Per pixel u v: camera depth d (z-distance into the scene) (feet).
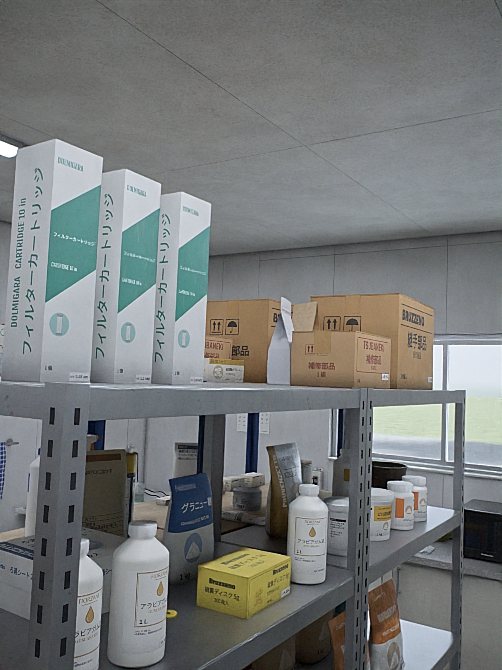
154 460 17.979
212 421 5.789
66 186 3.036
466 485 13.274
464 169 9.645
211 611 3.975
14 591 3.823
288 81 7.017
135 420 17.889
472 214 12.159
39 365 2.915
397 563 5.604
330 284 15.396
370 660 5.948
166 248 3.798
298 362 5.741
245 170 10.105
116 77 7.088
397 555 5.605
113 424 17.167
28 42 6.403
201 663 3.253
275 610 4.037
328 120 8.028
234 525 6.291
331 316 6.732
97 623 2.910
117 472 5.190
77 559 2.514
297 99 7.461
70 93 7.546
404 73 6.730
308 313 6.547
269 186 10.899
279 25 5.910
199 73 6.915
